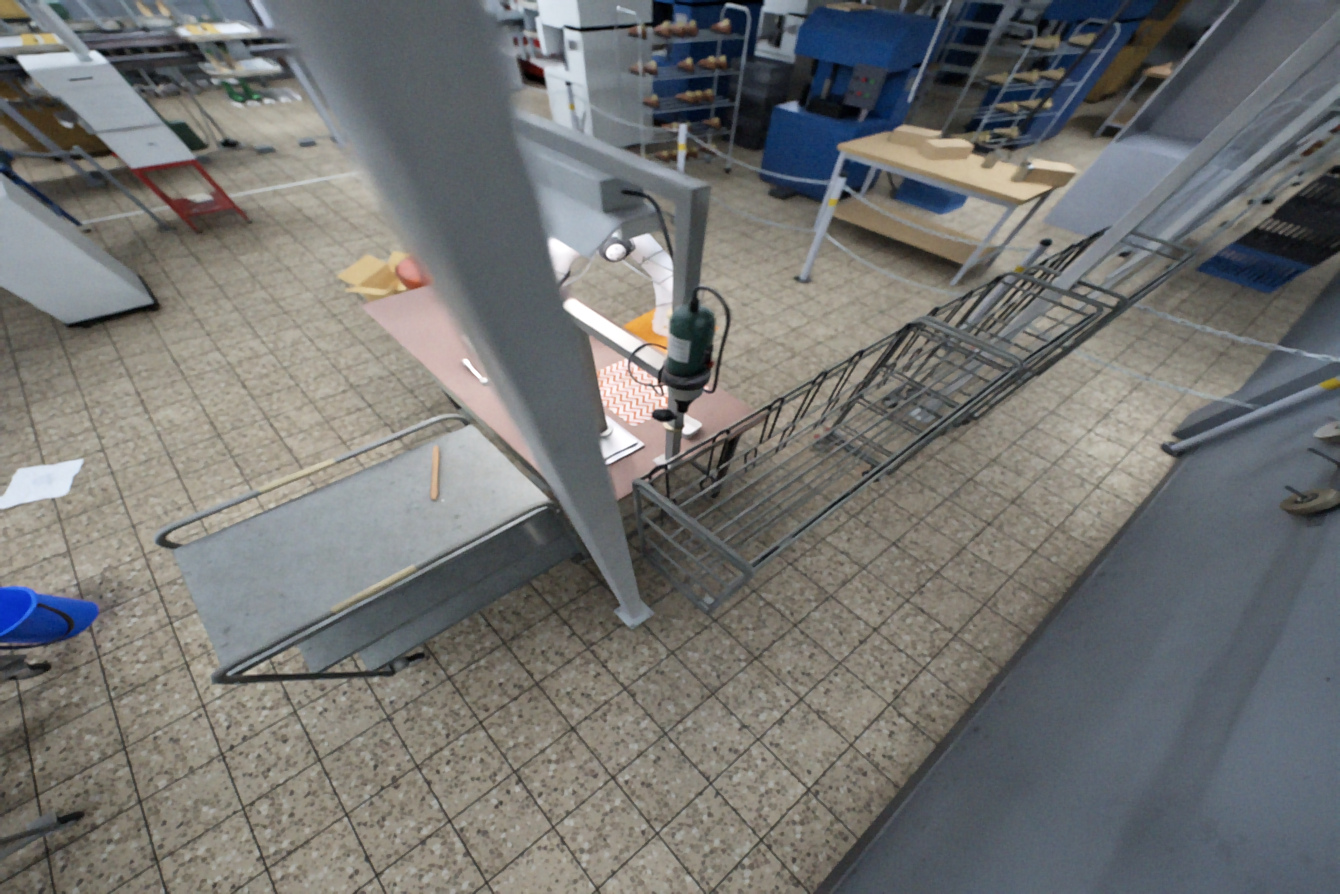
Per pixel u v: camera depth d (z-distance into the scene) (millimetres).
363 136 178
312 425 2655
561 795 1611
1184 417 2947
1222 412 2588
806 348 3268
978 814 1317
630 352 913
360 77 149
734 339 3307
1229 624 1321
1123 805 1050
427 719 1743
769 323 3446
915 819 1476
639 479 1182
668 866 1503
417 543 1315
